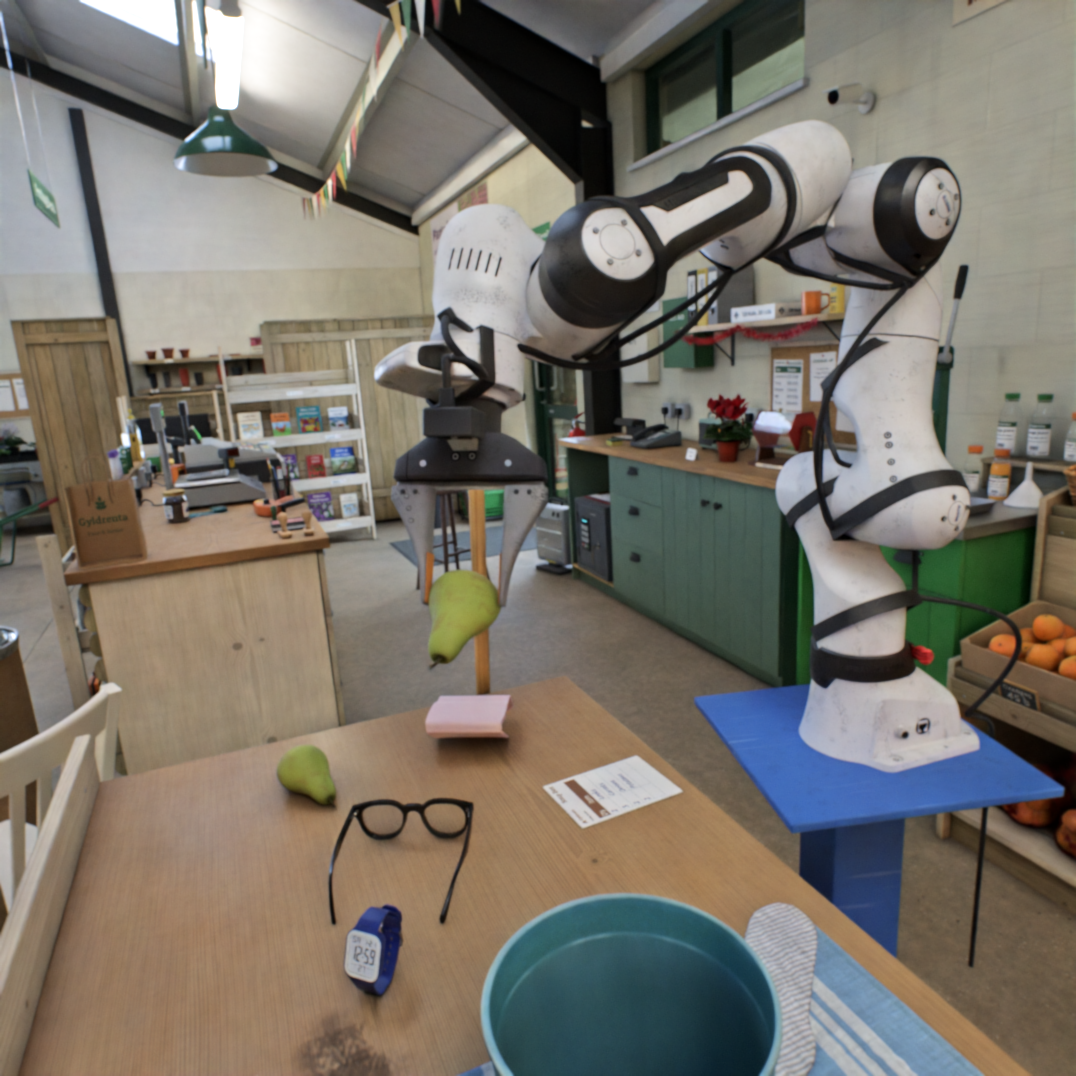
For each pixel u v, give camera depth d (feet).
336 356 21.364
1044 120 7.421
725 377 12.673
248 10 17.112
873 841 3.348
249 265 26.853
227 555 7.143
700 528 11.196
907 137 8.851
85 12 19.696
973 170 8.167
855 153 9.569
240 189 26.287
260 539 7.537
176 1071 2.032
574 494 15.606
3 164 23.661
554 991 1.778
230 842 3.016
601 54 14.801
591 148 14.945
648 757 3.455
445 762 3.520
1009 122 7.738
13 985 2.107
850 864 3.360
